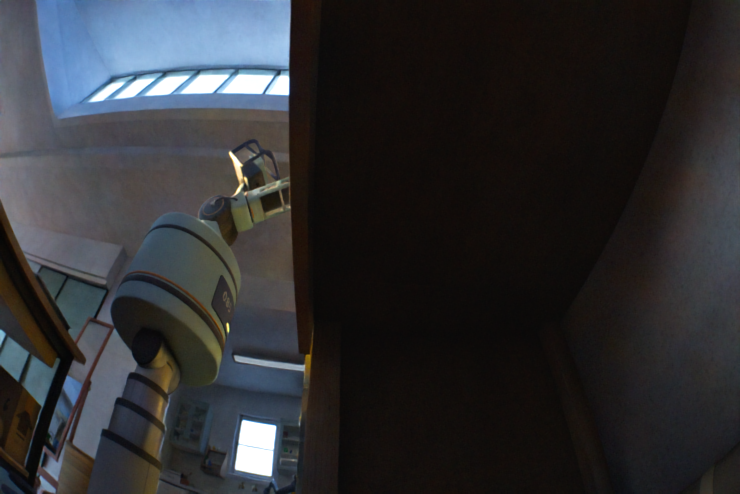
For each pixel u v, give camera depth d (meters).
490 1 0.341
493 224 0.550
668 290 0.398
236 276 0.812
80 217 2.715
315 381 0.582
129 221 2.785
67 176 2.384
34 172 2.270
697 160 0.322
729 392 0.180
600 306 0.621
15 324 0.502
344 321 0.693
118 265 2.874
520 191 0.510
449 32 0.368
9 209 2.518
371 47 0.381
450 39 0.373
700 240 0.315
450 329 0.729
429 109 0.430
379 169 0.483
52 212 2.638
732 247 0.226
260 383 4.670
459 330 0.734
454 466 0.519
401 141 0.457
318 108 0.426
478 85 0.408
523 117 0.433
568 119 0.430
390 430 0.567
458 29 0.365
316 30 0.324
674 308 0.374
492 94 0.415
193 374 0.689
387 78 0.405
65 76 2.019
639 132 0.430
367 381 0.639
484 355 0.712
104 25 2.263
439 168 0.484
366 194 0.508
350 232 0.551
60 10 1.667
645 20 0.309
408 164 0.479
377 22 0.363
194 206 2.720
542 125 0.439
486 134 0.451
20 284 0.498
